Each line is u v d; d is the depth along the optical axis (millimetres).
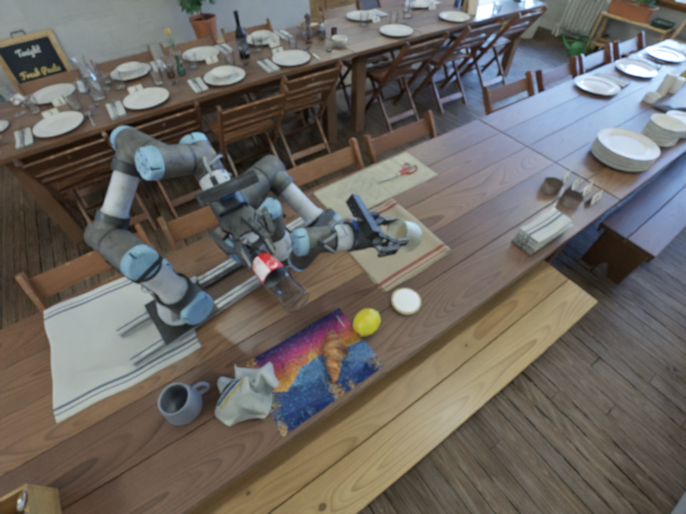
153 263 697
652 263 2138
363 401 1209
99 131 1876
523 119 1844
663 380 1660
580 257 2179
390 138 1745
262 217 741
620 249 1926
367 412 1185
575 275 2088
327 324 1065
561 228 1230
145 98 2052
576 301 1456
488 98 2008
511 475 1423
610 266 2021
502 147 1672
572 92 2053
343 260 1228
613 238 1933
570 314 1416
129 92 2112
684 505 1286
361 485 1045
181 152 656
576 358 1748
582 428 1532
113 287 1165
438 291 1138
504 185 1484
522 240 1233
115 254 664
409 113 3218
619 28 4298
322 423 1164
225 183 644
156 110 1978
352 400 1212
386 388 1237
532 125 1803
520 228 1231
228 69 2237
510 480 1411
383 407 1195
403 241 872
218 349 1017
